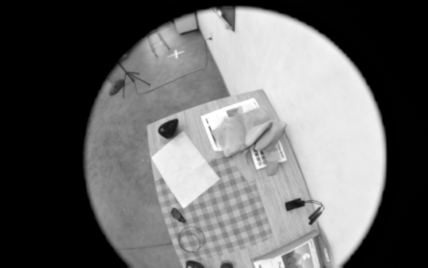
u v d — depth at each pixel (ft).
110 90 5.562
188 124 1.958
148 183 4.532
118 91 5.594
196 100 5.352
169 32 7.008
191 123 1.962
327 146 1.174
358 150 0.806
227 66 3.846
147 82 5.677
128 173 4.593
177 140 1.893
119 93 5.580
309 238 1.460
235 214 1.676
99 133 5.010
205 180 1.769
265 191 1.752
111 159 4.709
